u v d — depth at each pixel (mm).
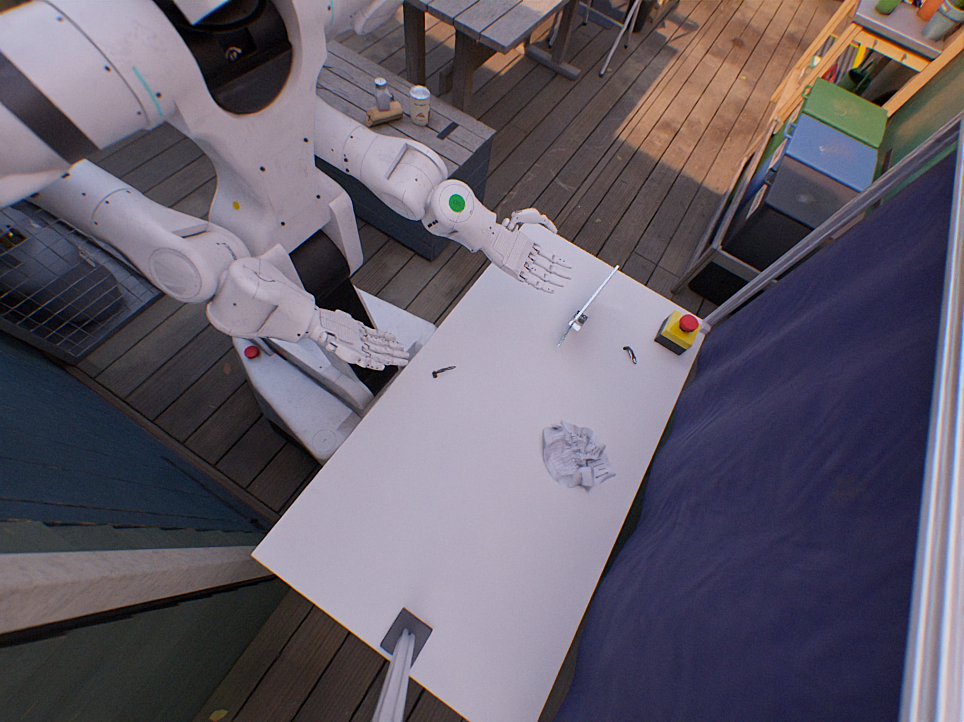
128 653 626
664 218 2235
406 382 817
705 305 2025
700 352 940
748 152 2365
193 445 1435
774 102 2856
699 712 383
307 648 1249
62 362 1486
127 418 1406
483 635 661
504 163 2232
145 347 1550
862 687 271
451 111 1670
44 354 1490
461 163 1558
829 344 534
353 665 1248
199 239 524
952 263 377
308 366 1121
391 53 2481
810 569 366
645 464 819
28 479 579
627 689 501
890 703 253
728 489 559
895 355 414
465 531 721
